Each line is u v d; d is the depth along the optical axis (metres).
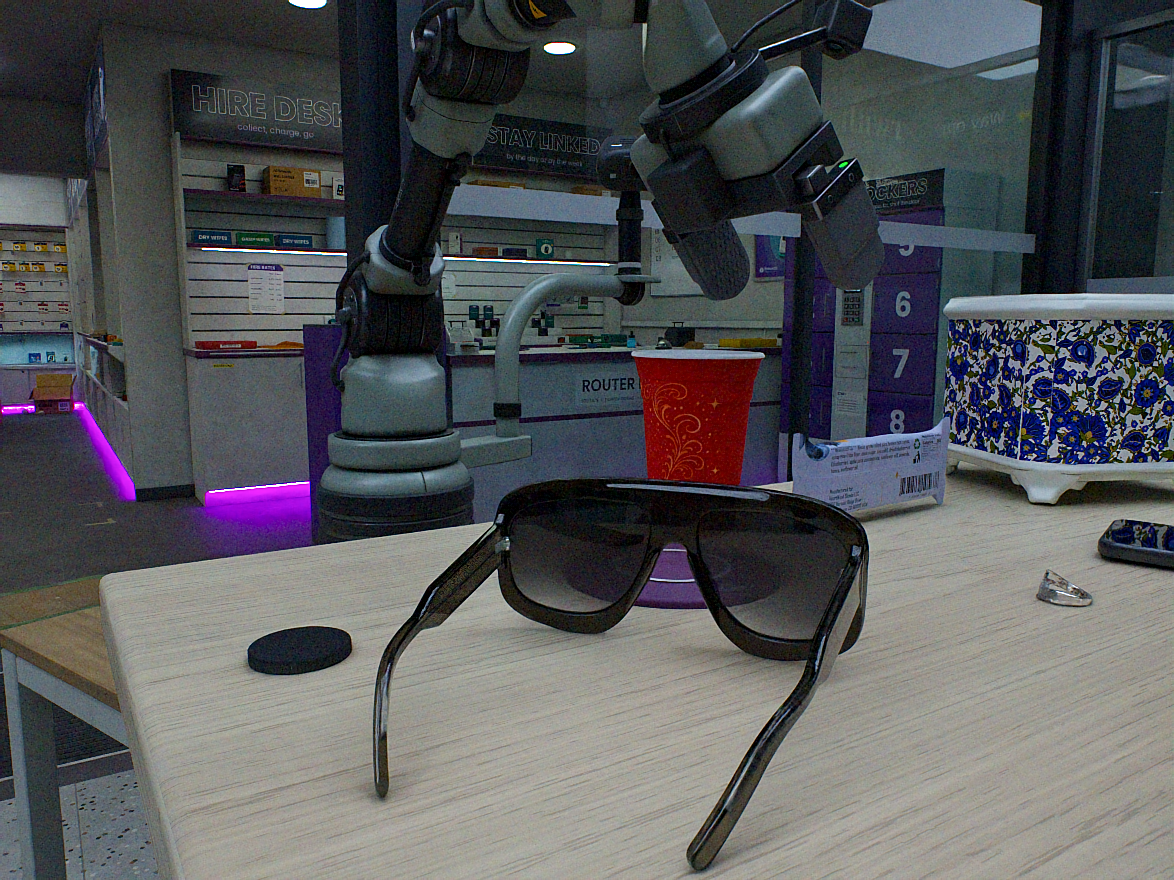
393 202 2.207
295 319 5.532
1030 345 0.613
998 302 0.642
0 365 9.921
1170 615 0.388
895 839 0.221
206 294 5.240
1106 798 0.240
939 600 0.408
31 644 0.740
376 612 0.391
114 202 4.973
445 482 0.764
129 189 4.982
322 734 0.276
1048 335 0.606
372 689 0.310
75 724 2.343
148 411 5.168
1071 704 0.298
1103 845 0.219
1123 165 3.983
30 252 10.125
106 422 7.250
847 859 0.213
